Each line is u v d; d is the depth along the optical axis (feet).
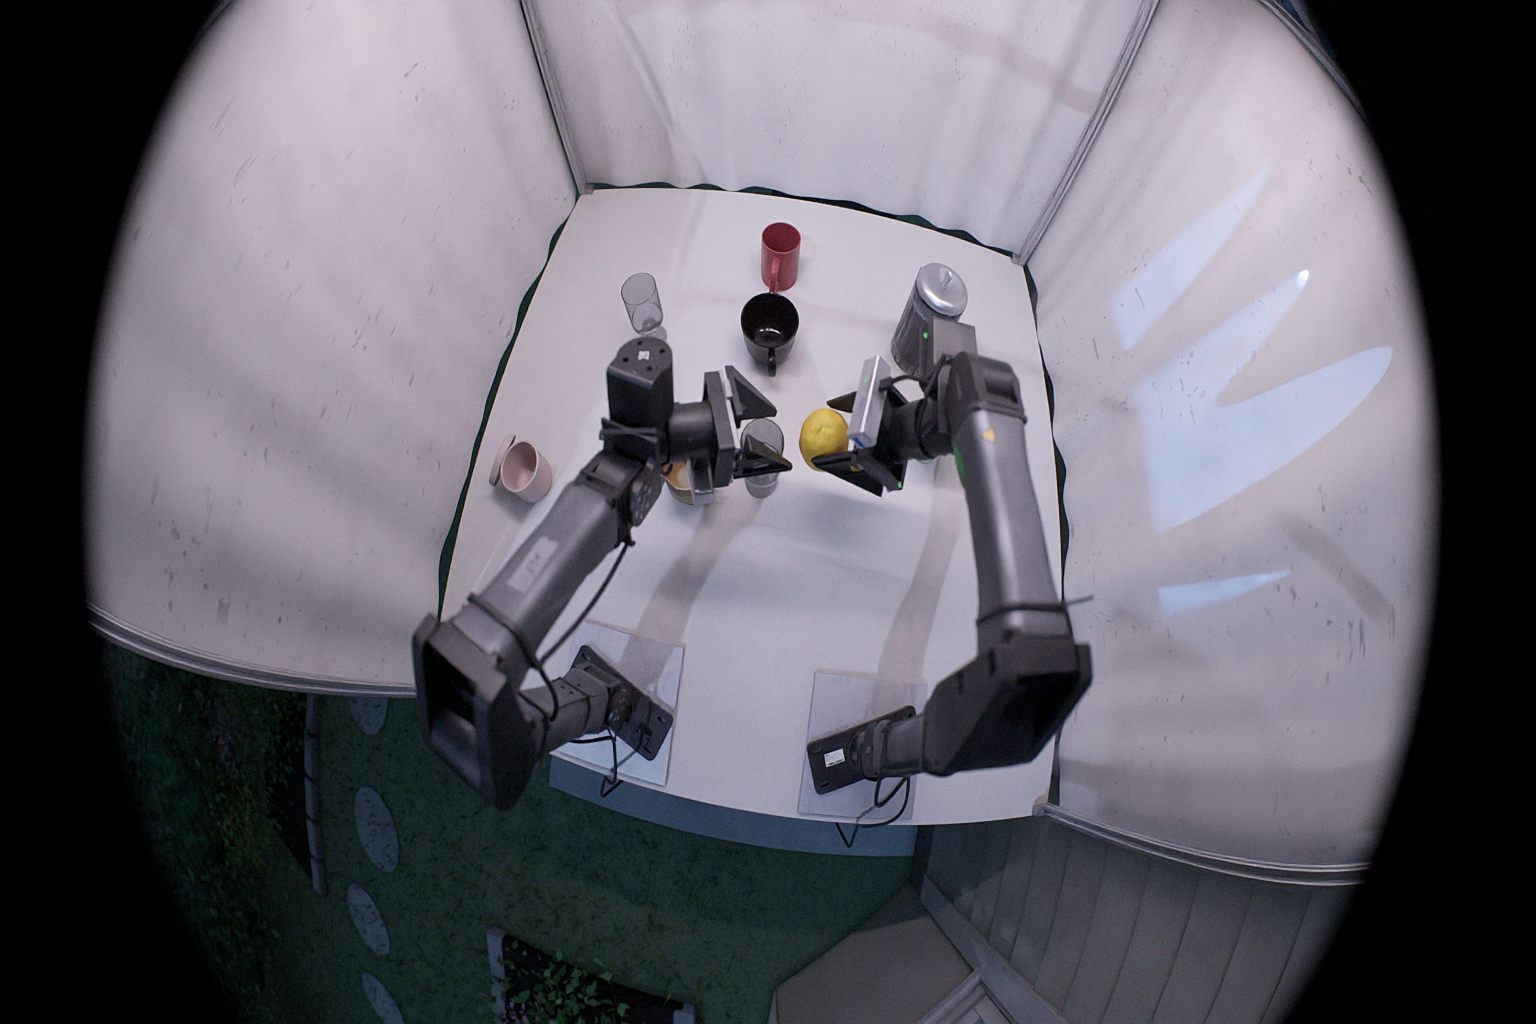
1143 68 1.125
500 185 2.137
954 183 2.646
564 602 1.075
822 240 2.947
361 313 1.330
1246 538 0.887
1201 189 0.986
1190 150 0.977
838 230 2.983
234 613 0.675
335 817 3.657
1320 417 0.485
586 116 2.558
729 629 2.204
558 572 1.030
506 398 2.569
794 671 2.148
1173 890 0.880
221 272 0.444
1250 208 0.695
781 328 2.651
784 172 2.930
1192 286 1.194
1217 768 0.809
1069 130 1.916
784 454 2.471
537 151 2.414
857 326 2.728
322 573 1.225
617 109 2.519
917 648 2.179
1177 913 0.783
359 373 1.385
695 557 2.304
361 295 1.300
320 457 1.214
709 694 2.110
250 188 0.462
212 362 0.501
